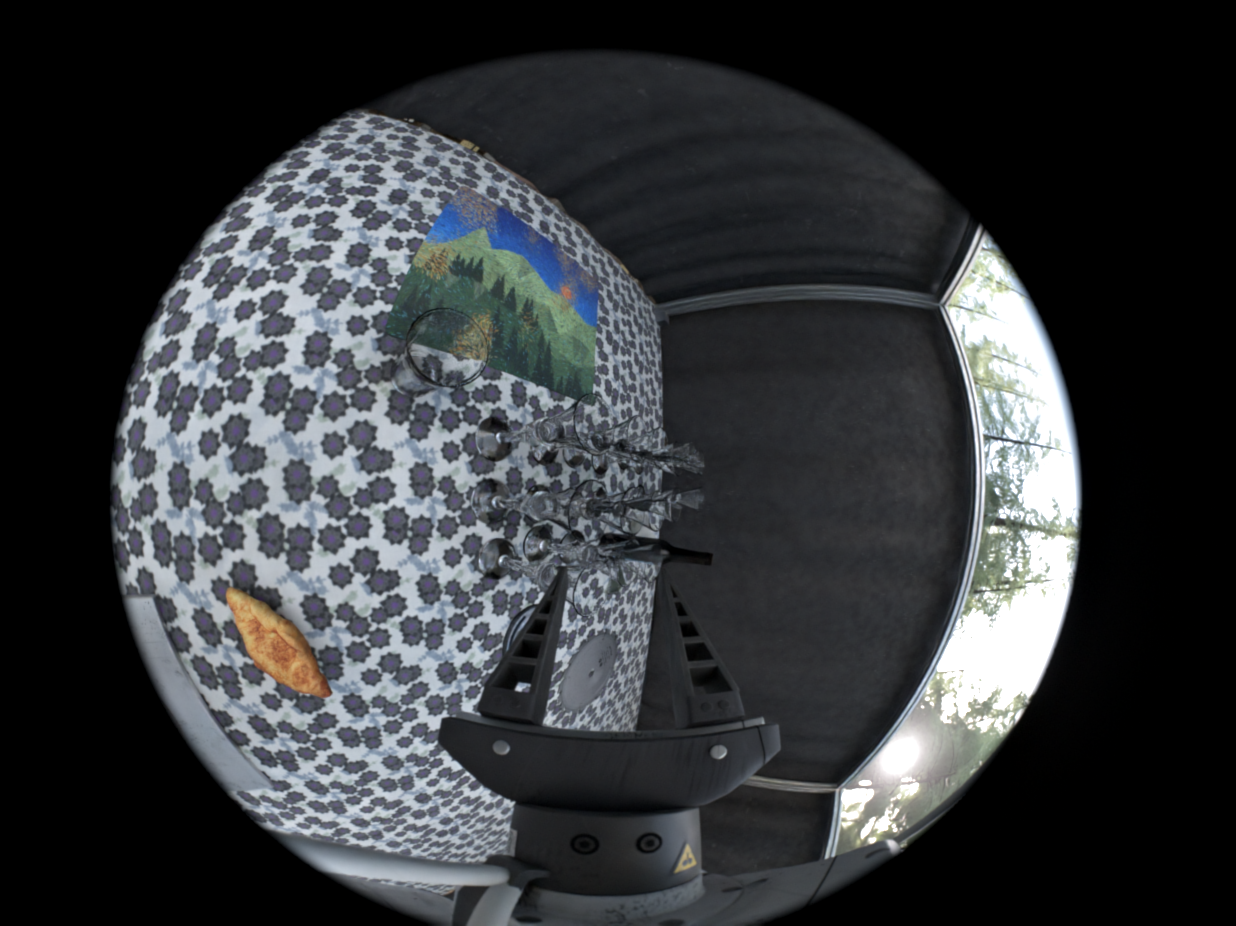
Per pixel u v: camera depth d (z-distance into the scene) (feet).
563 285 1.350
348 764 0.434
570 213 1.249
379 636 0.723
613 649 2.149
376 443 0.727
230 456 0.315
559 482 1.501
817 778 1.446
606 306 1.753
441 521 0.955
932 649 1.046
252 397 0.347
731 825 1.283
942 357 0.977
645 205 1.159
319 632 0.541
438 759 0.797
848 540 1.770
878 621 1.545
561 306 1.363
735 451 2.404
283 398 0.438
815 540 1.947
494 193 0.777
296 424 0.492
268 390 0.388
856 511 1.742
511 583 1.255
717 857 0.819
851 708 1.519
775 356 2.046
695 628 0.390
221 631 0.231
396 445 0.788
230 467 0.319
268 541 0.435
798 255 1.303
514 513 1.256
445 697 0.912
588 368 1.627
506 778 0.172
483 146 0.512
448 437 0.953
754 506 2.286
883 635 1.498
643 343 2.282
